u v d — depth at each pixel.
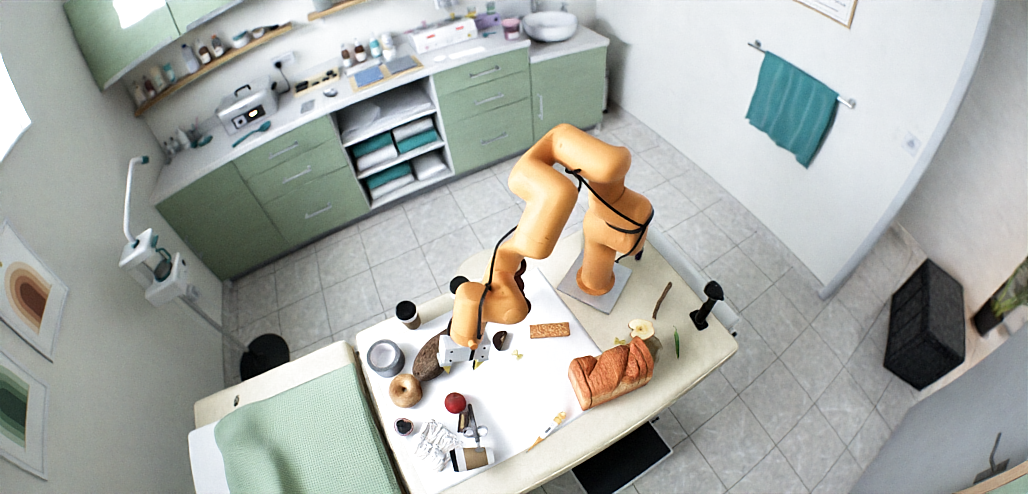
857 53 1.088
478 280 1.264
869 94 1.120
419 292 2.062
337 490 0.807
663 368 1.011
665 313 1.124
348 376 1.038
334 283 2.137
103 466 0.547
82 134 0.914
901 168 1.089
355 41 2.038
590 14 2.664
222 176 1.661
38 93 0.566
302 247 2.338
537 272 1.263
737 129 1.993
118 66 1.062
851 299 1.734
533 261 1.296
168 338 1.297
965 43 0.554
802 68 1.407
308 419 0.943
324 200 2.126
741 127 1.957
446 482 0.850
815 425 1.336
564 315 1.152
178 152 1.745
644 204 0.847
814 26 1.230
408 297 2.045
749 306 1.822
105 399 0.719
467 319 0.773
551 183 0.691
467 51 1.992
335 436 0.912
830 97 1.268
